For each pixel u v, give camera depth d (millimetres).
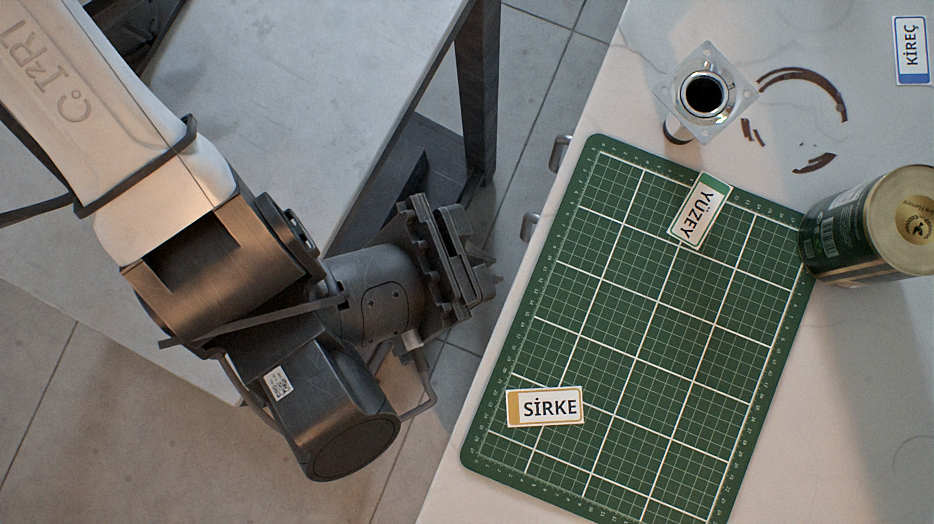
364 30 791
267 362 489
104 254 767
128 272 441
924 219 675
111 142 418
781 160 808
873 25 823
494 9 935
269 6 794
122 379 1640
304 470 492
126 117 418
